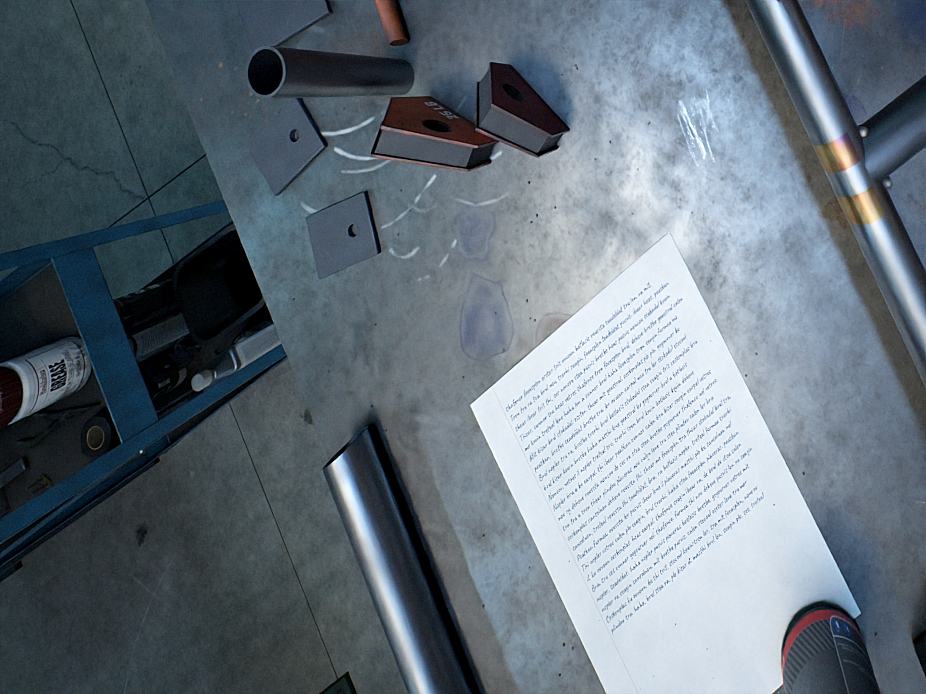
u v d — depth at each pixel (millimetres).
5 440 663
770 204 245
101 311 657
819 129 154
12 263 598
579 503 238
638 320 242
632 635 235
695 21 249
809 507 238
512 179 247
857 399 240
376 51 251
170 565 1109
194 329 924
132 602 1106
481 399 241
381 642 1096
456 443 241
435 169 247
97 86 1163
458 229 246
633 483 238
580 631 235
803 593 235
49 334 670
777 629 234
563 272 244
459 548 239
